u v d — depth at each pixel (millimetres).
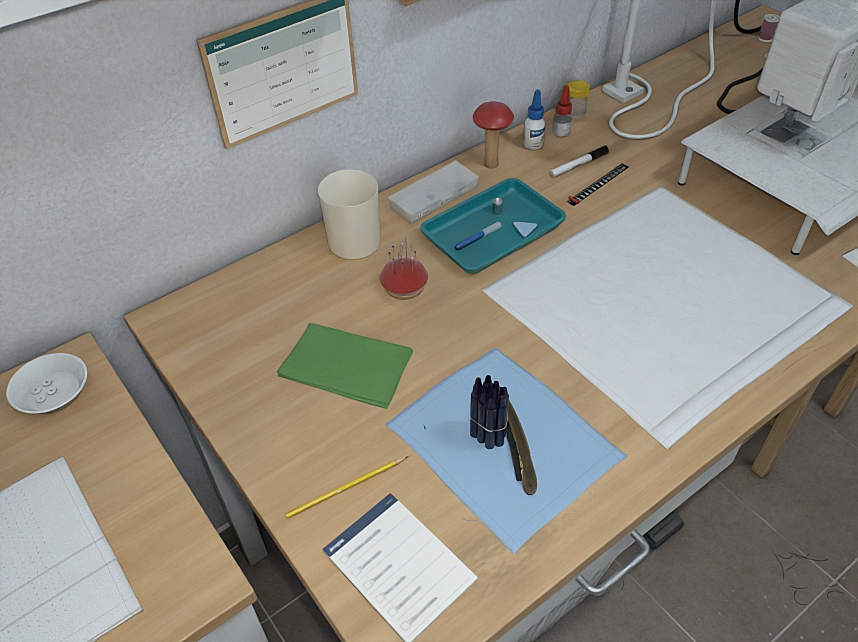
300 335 1144
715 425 1022
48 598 881
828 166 1234
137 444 1025
